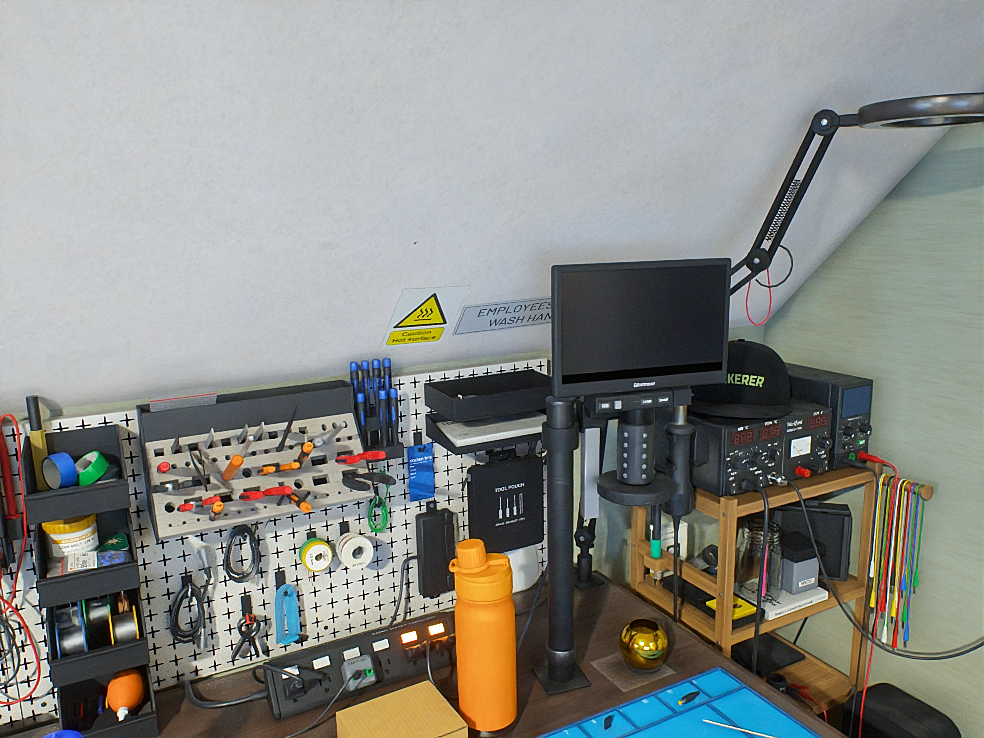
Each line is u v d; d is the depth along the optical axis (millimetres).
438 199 920
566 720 985
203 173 768
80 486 882
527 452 1320
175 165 748
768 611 1272
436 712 935
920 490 1267
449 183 904
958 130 1188
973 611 1254
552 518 1012
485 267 1067
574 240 1089
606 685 1055
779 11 863
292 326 1023
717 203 1141
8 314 830
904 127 1013
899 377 1322
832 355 1435
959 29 1004
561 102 860
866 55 981
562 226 1052
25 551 1001
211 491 984
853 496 1430
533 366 1296
